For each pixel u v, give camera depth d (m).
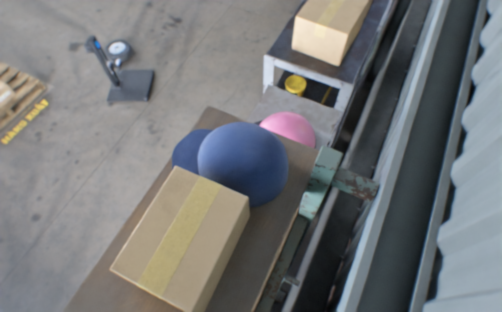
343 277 1.341
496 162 0.444
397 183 0.588
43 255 2.670
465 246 0.429
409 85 1.641
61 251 2.684
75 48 3.927
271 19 4.141
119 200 2.909
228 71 3.690
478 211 0.405
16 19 4.221
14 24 4.170
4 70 3.580
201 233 0.515
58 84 3.632
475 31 0.723
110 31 4.075
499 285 0.335
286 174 0.642
